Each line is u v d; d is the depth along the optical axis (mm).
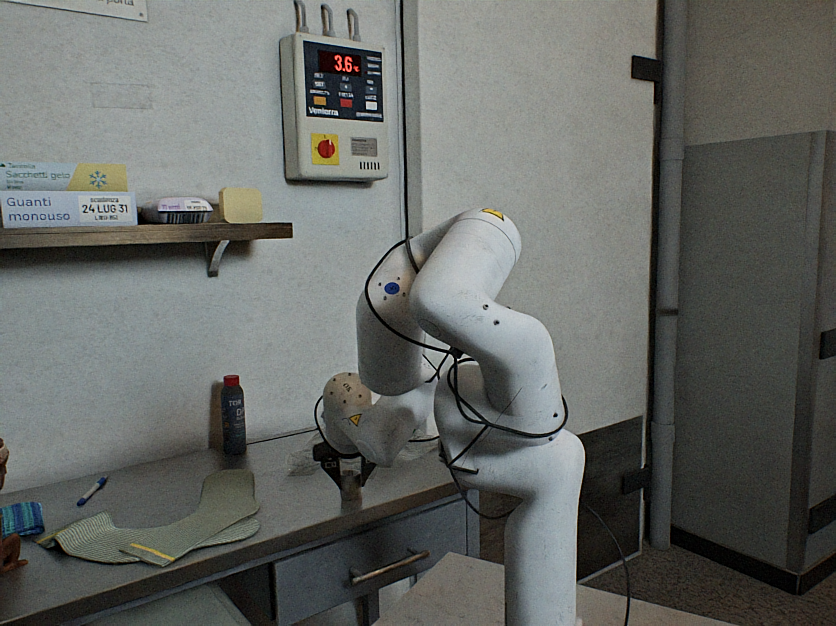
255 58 1513
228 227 1311
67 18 1289
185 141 1441
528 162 1924
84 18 1306
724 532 2394
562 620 858
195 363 1503
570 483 824
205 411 1528
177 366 1480
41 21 1264
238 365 1563
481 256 692
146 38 1375
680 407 2488
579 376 2153
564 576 851
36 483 1339
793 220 2094
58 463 1358
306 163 1510
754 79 2149
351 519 1169
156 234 1233
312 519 1145
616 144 2145
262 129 1539
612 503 2324
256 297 1572
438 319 656
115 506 1216
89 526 1085
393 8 1711
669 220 2347
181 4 1408
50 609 898
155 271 1432
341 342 1720
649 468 2432
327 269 1675
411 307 677
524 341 676
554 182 1995
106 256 1372
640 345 2329
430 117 1705
